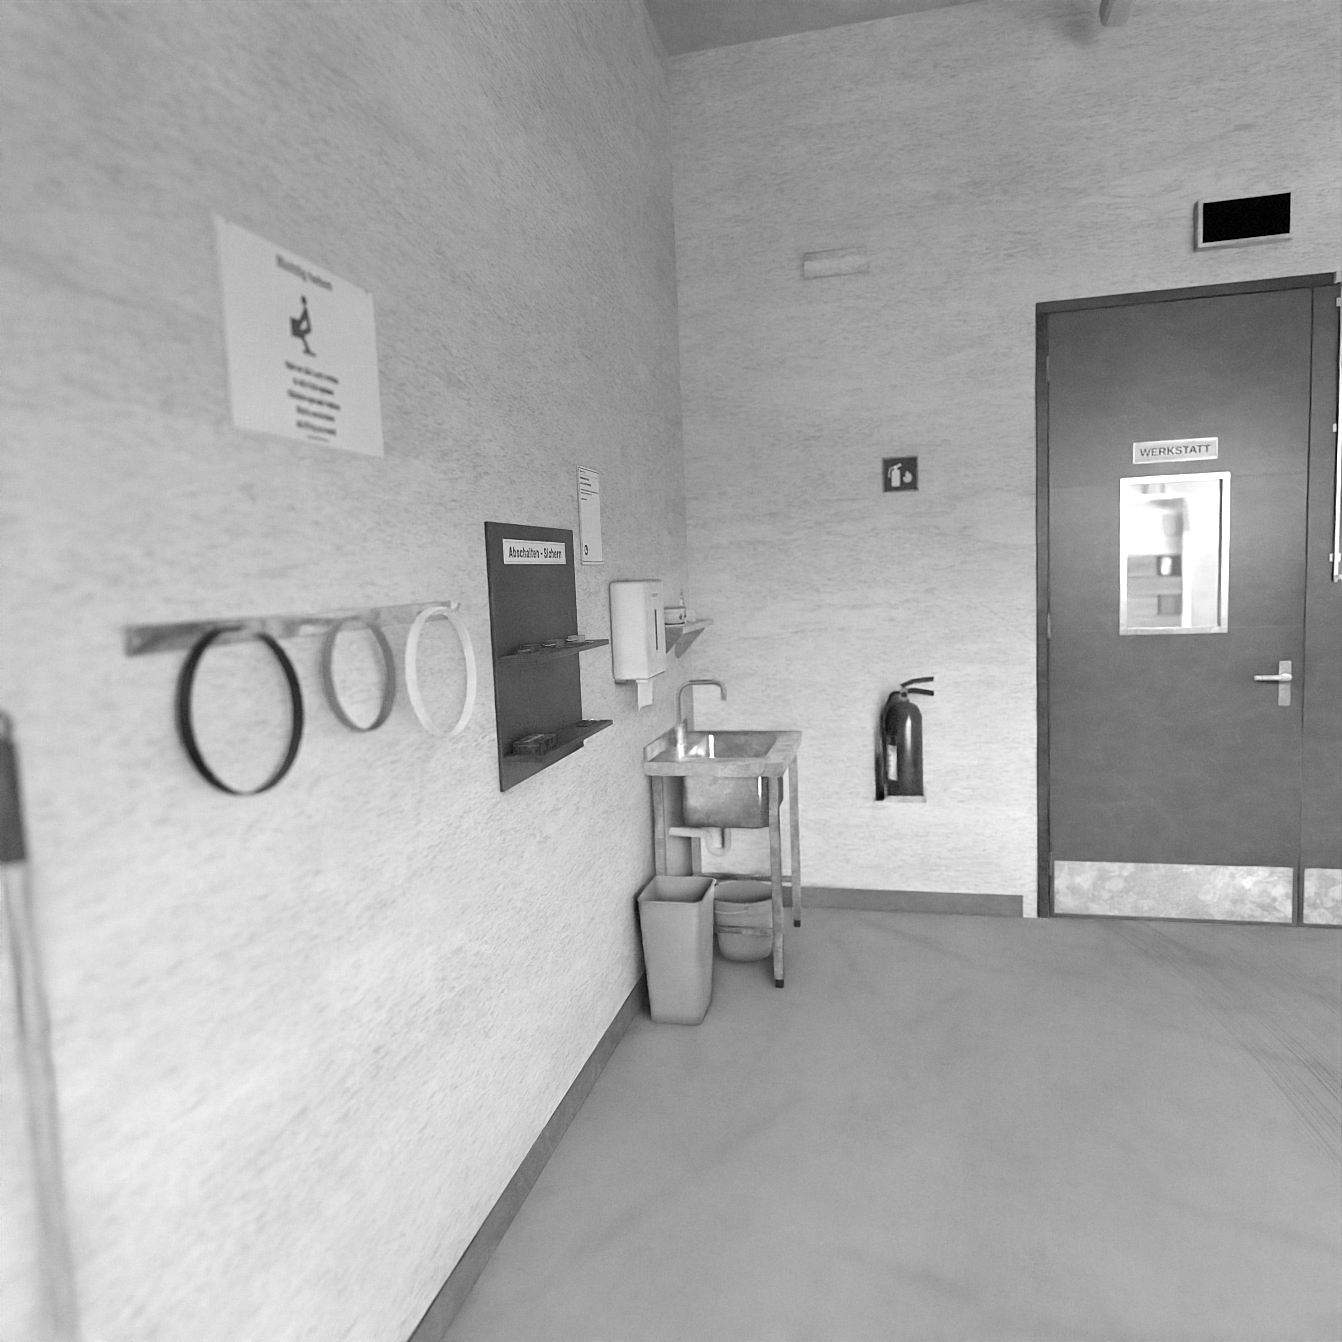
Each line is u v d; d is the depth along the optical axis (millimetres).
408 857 1891
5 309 1058
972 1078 2900
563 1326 2004
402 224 1909
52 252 1118
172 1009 1280
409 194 1939
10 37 1070
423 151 1999
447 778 2056
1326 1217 2234
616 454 3313
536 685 2529
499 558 2311
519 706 2415
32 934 952
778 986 3582
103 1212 1166
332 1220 1624
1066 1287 2053
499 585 2308
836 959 3824
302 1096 1550
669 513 4051
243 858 1422
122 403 1215
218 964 1367
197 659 1259
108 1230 1173
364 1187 1720
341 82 1707
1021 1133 2612
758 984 3623
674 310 4204
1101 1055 3002
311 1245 1566
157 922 1257
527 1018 2463
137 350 1241
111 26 1208
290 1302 1511
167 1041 1271
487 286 2298
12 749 932
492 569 2270
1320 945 3763
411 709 1912
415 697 1816
